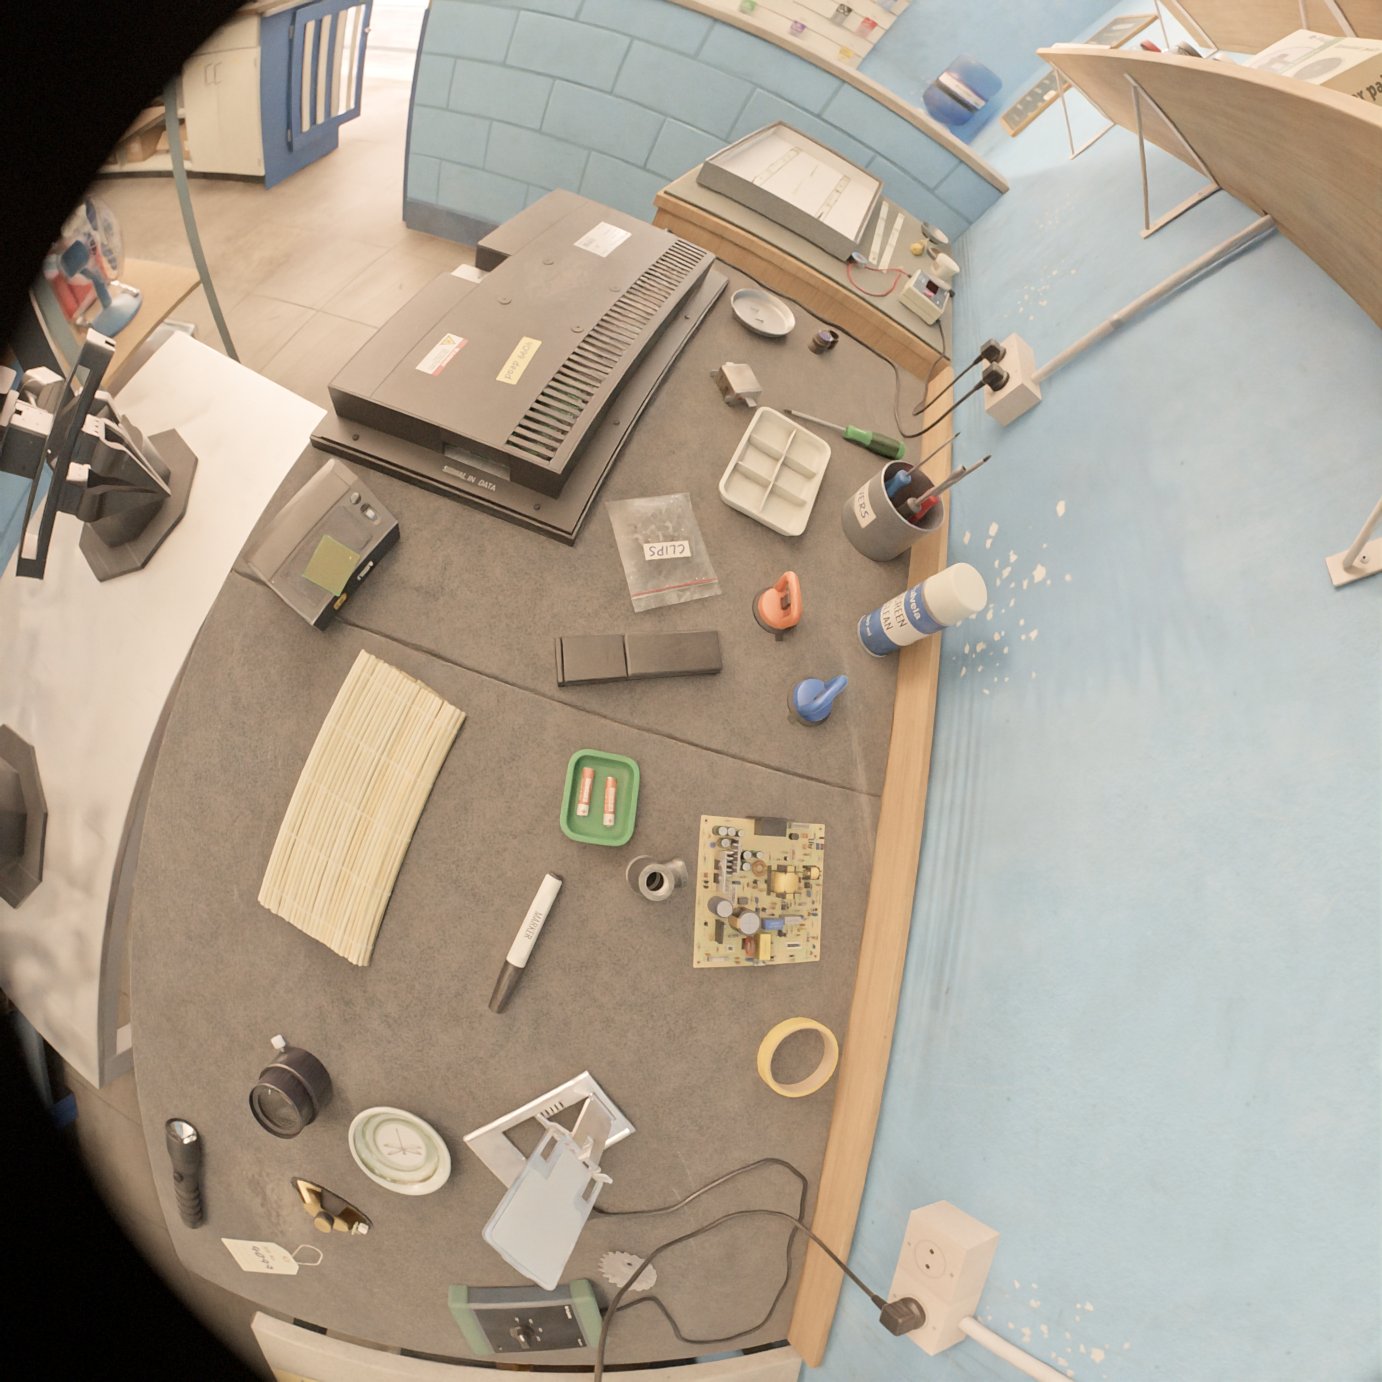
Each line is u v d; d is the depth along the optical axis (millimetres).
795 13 1051
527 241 413
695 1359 414
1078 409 541
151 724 208
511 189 961
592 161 926
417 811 324
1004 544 597
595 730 435
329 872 264
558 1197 224
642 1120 352
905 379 846
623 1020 377
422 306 333
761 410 606
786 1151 411
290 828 250
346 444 314
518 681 404
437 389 340
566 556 453
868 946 525
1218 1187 166
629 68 655
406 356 322
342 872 271
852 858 551
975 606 504
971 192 995
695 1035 407
